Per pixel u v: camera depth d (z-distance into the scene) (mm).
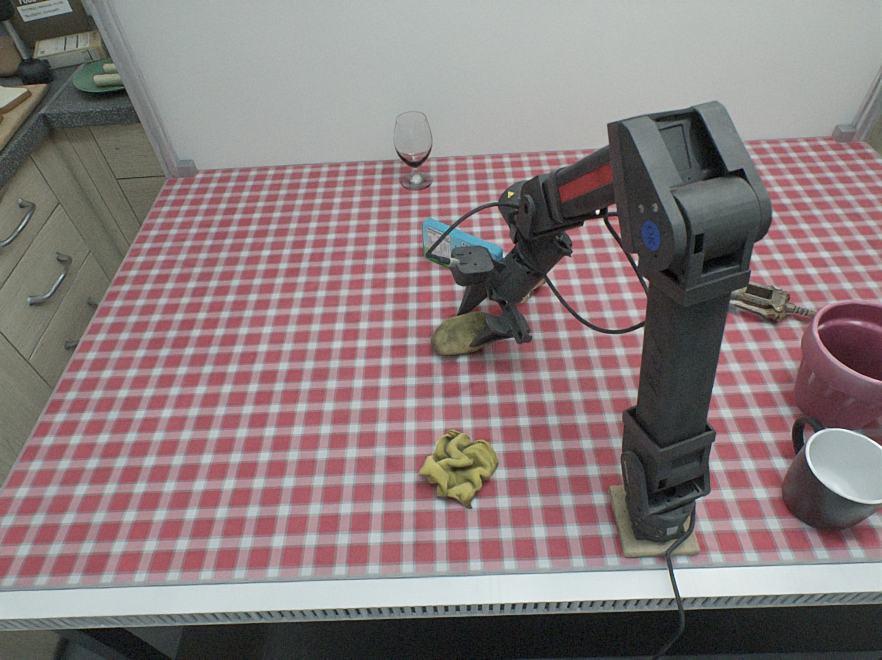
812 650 1107
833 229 1009
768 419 759
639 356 841
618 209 476
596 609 651
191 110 1147
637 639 1135
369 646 1150
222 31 1039
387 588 642
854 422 715
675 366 496
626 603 646
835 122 1187
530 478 720
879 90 1108
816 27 1049
